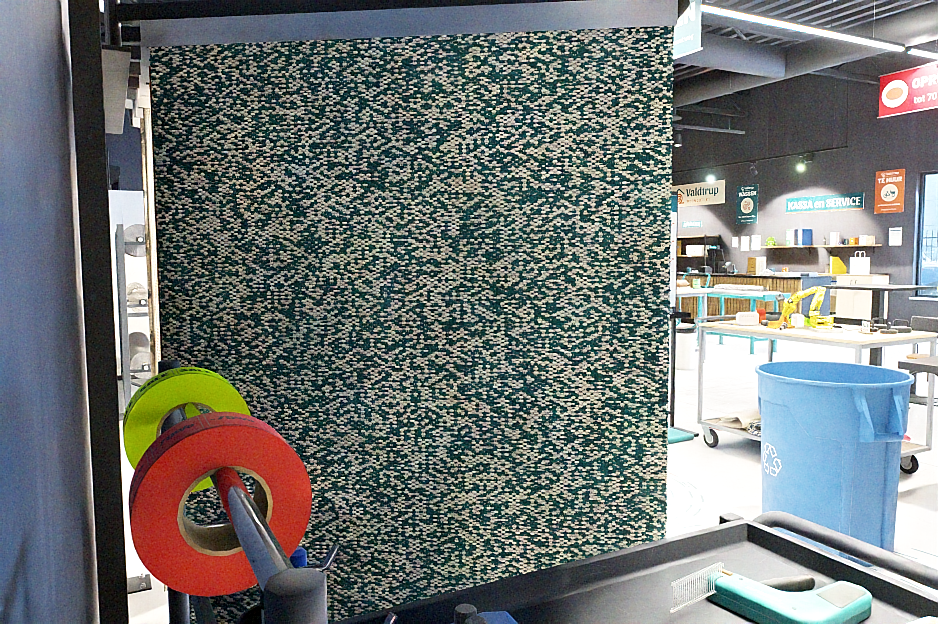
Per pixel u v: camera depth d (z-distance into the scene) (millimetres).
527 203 1570
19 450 550
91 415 1546
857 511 2863
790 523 949
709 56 8682
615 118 1537
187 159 1643
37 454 671
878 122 12062
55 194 1081
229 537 339
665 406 1574
